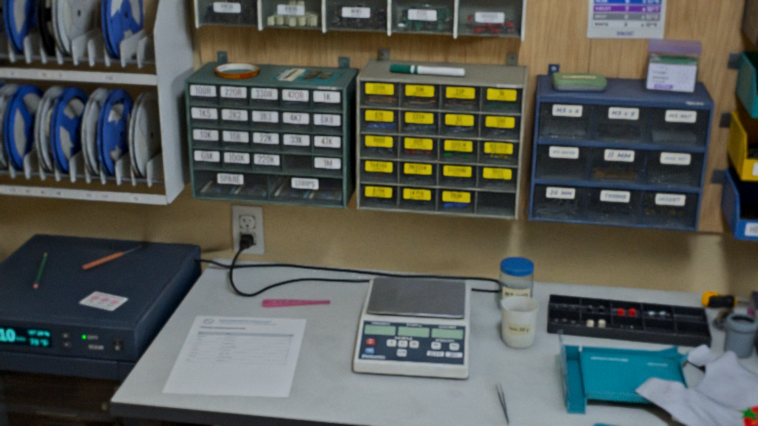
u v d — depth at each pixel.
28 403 2.020
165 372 1.777
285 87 1.888
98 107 1.999
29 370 1.910
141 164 1.982
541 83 1.894
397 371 1.761
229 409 1.671
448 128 1.902
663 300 2.051
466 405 1.688
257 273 2.153
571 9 1.903
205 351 1.845
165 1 1.886
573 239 2.087
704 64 1.904
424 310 1.856
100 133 1.960
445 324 1.831
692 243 2.051
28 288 1.989
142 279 2.030
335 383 1.748
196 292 2.067
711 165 1.974
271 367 1.795
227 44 2.031
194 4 2.023
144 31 2.007
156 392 1.717
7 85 2.039
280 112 2.009
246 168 1.978
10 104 1.992
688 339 1.868
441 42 1.964
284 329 1.924
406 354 1.773
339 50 2.001
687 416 1.610
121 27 1.922
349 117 1.932
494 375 1.777
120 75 1.888
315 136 1.915
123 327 1.845
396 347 1.787
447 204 1.946
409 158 1.913
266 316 1.973
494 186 1.920
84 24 1.986
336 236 2.166
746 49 1.882
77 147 2.060
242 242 2.159
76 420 2.248
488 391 1.729
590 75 1.870
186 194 2.183
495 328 1.936
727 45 1.885
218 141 1.996
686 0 1.866
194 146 1.966
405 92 1.942
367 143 1.904
